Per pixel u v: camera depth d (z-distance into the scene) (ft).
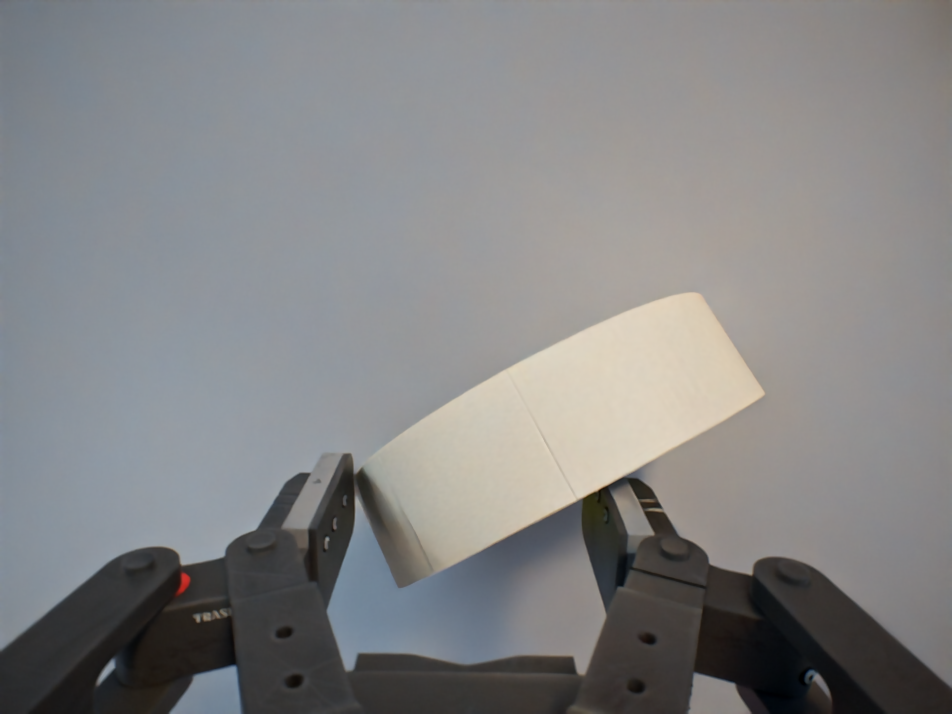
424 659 0.293
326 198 0.865
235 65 0.919
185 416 0.789
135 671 0.343
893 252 0.843
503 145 0.885
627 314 0.447
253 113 0.899
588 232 0.851
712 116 0.896
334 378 0.801
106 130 0.892
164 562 0.351
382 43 0.929
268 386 0.798
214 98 0.905
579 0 0.947
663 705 0.243
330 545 0.434
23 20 0.938
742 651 0.350
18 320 0.821
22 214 0.859
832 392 0.795
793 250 0.844
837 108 0.899
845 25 0.934
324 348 0.811
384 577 0.740
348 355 0.808
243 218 0.857
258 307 0.825
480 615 0.729
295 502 0.422
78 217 0.858
